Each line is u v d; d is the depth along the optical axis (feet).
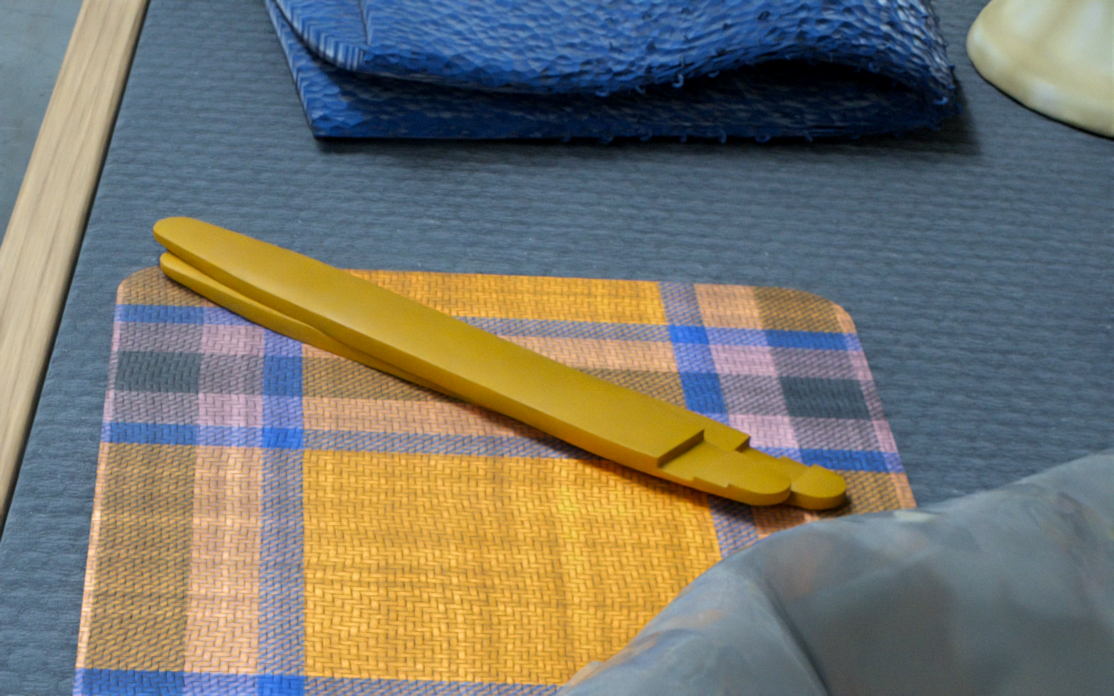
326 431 1.474
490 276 1.625
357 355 1.533
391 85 1.788
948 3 2.033
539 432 1.481
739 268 1.662
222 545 1.381
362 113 1.766
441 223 1.695
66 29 9.626
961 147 1.822
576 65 1.758
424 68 1.730
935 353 1.586
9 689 1.288
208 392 1.503
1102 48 1.849
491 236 1.683
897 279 1.660
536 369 1.494
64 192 1.723
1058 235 1.720
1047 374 1.571
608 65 1.762
